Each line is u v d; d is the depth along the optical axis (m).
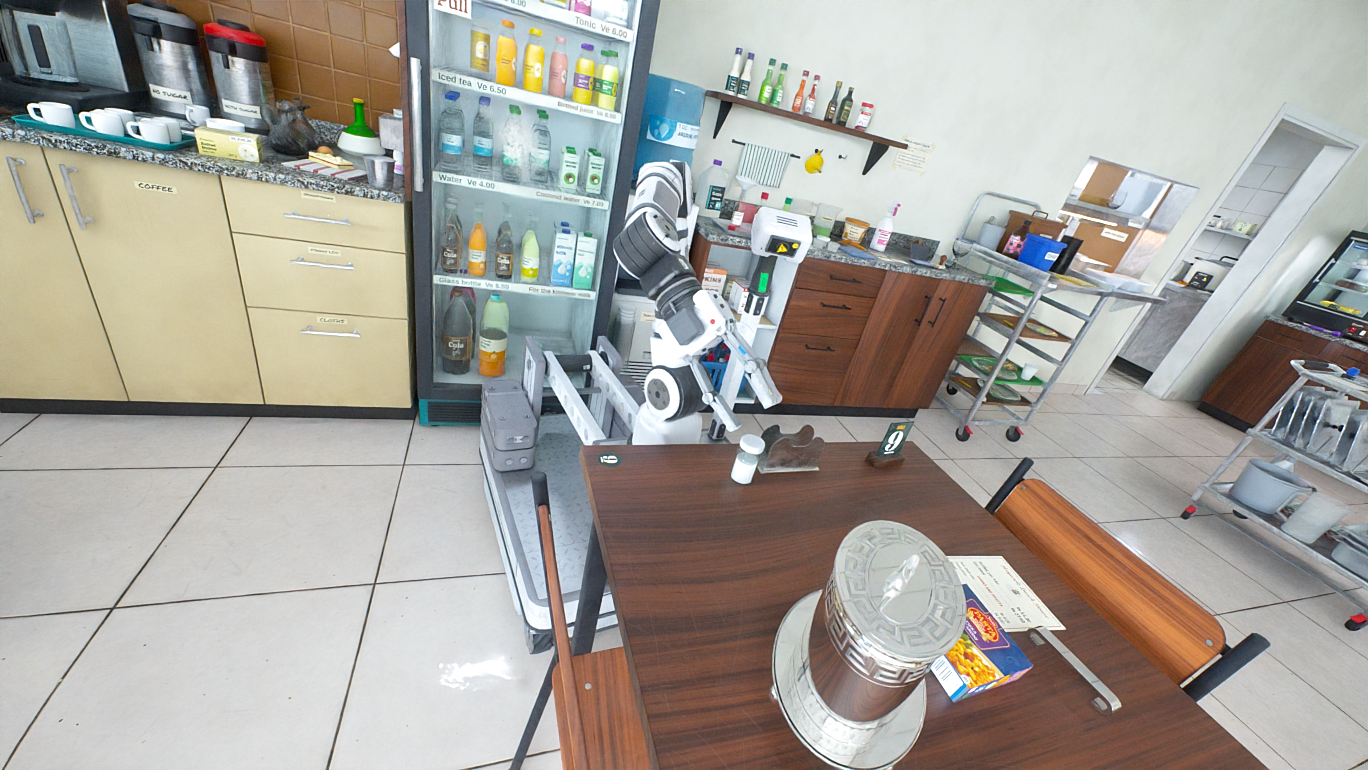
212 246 1.549
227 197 1.501
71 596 1.257
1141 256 3.780
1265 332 4.257
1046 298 3.052
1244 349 4.365
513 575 1.407
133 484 1.553
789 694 0.598
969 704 0.678
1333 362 3.924
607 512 0.832
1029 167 3.005
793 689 0.605
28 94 1.419
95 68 1.596
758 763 0.557
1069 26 2.641
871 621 0.519
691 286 0.656
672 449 1.021
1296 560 2.736
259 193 1.517
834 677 0.548
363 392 1.904
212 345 1.682
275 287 1.650
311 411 1.953
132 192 1.438
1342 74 3.356
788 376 2.633
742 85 2.250
